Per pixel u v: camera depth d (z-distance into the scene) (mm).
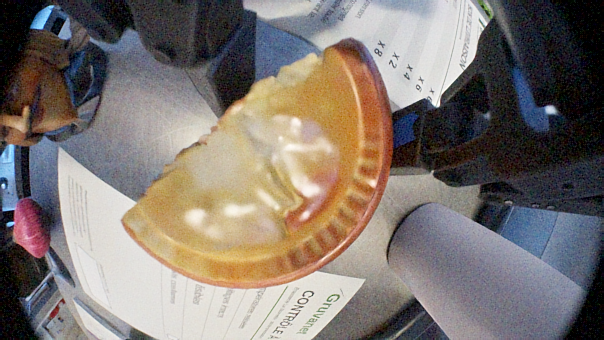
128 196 85
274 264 56
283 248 57
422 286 81
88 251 84
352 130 51
